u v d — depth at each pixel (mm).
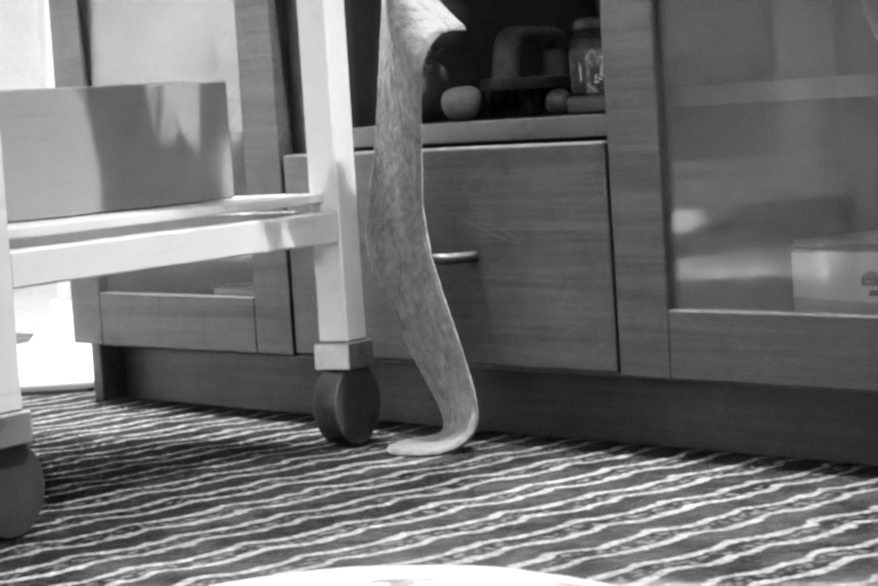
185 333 2320
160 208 1902
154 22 2514
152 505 1781
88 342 2455
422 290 1972
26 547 1634
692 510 1614
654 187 1823
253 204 1933
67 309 2742
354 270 2031
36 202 1792
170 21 2528
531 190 1927
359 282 2037
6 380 1660
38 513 1691
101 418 2339
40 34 2732
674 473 1776
